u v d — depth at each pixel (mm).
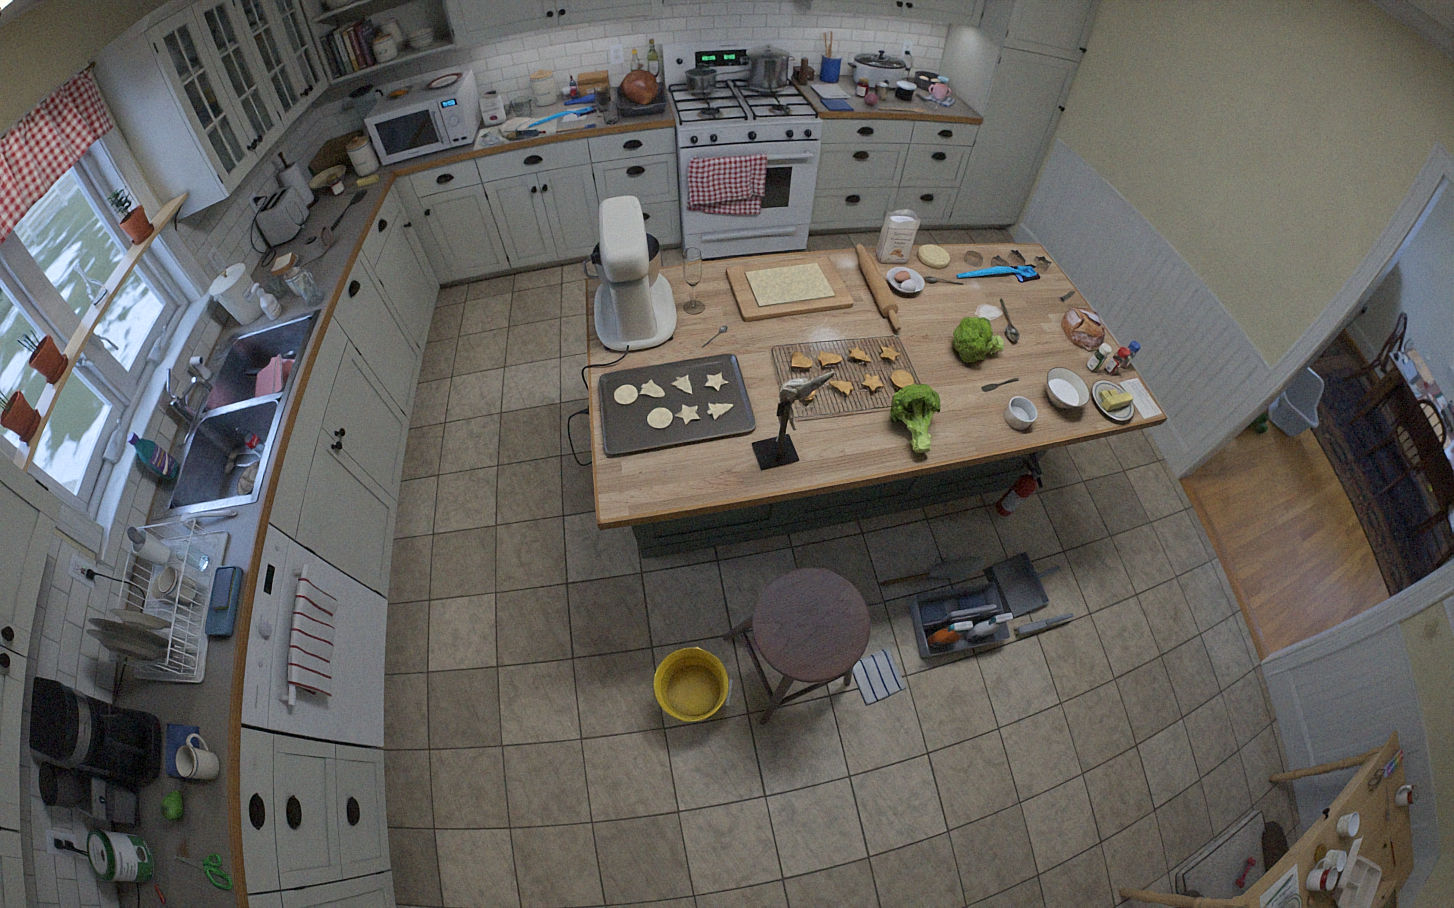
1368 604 1775
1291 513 2168
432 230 2628
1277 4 961
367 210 2048
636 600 2036
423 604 1993
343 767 1311
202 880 644
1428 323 2127
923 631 1852
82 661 766
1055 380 1435
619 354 1512
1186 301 2084
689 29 2482
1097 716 1716
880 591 2054
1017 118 2616
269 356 1726
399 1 1939
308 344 1573
